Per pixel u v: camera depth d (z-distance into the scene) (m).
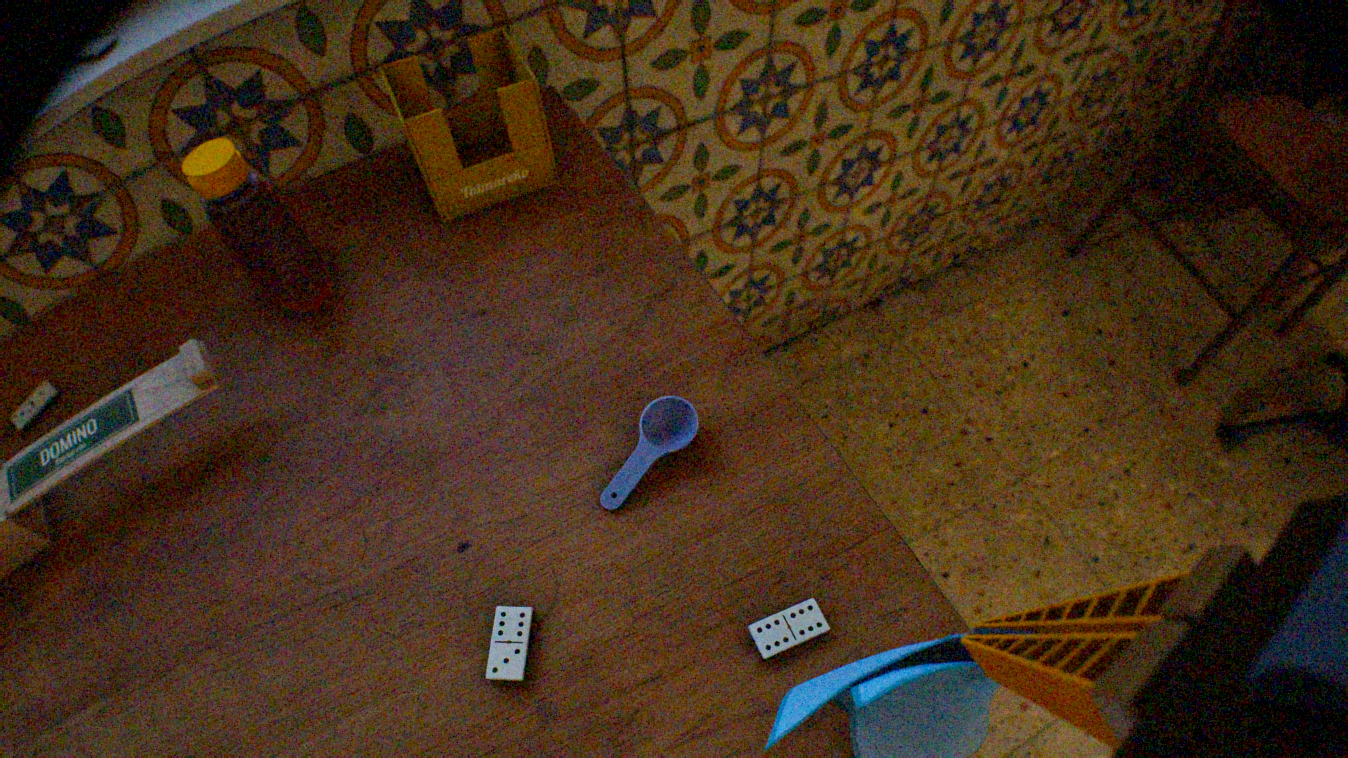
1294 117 1.106
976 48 0.961
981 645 0.227
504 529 0.466
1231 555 0.159
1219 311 1.482
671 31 0.716
